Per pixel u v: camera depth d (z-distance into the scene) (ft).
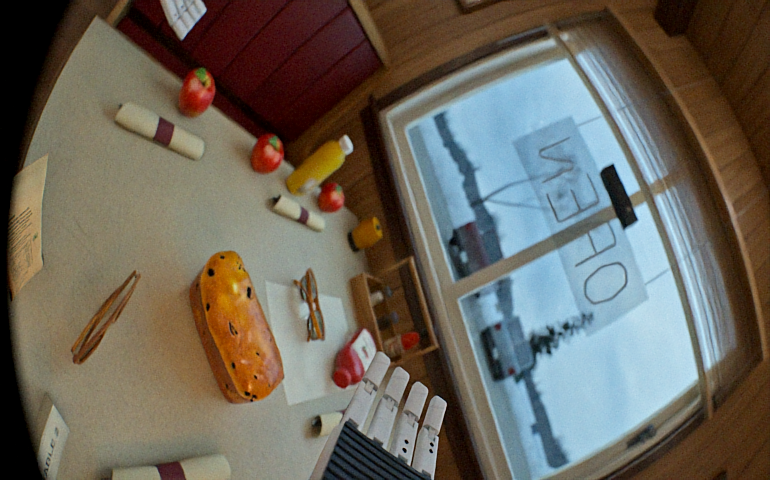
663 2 2.686
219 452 0.892
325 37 2.964
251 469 1.029
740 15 1.453
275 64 2.835
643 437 2.518
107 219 0.552
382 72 3.916
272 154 1.740
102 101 0.444
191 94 1.011
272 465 1.173
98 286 0.475
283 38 2.612
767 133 1.943
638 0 3.263
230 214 1.461
